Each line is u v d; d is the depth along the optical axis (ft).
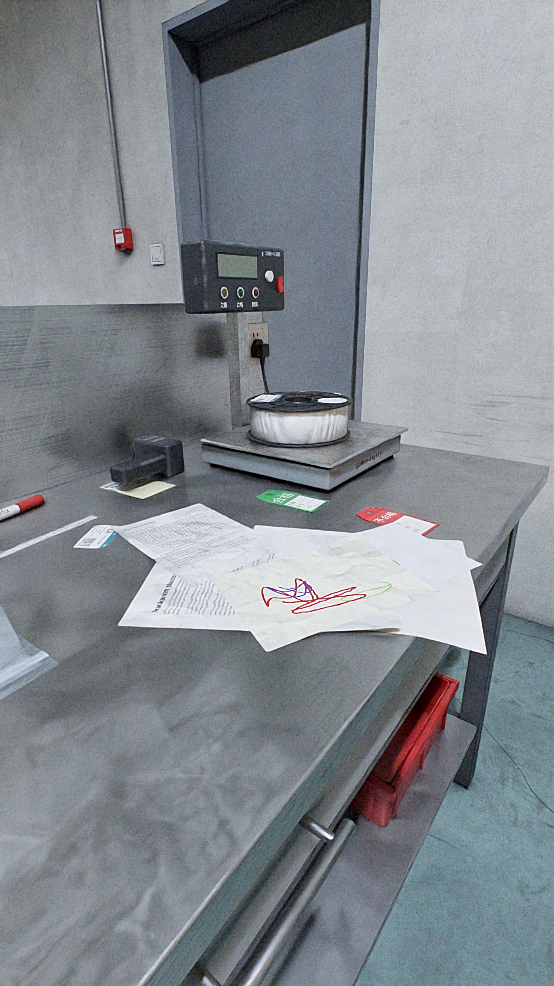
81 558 2.084
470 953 2.957
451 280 5.385
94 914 0.864
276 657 1.479
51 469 2.880
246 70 6.609
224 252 2.919
